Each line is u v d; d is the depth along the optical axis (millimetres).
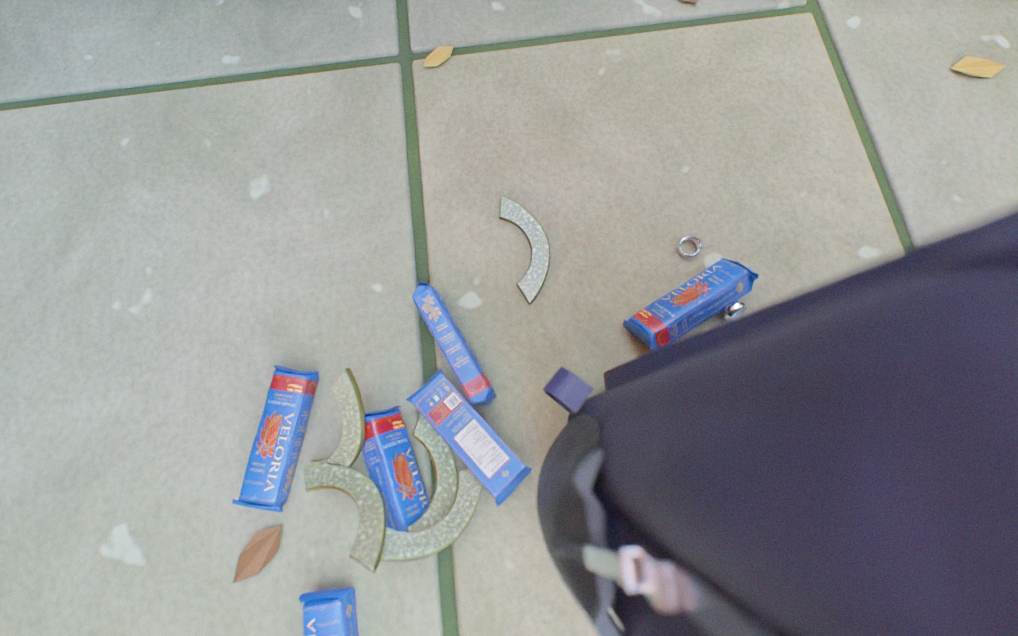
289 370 376
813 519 69
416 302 370
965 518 52
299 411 366
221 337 405
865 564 62
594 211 428
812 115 450
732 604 103
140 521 366
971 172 429
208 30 499
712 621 112
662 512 121
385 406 385
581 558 175
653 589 138
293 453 363
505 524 358
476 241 423
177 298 416
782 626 84
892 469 59
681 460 109
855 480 63
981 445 51
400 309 408
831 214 421
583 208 429
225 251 427
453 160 447
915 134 442
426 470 371
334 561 354
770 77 463
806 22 481
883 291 70
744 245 415
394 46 487
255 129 463
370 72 478
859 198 425
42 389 397
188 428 384
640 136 449
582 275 412
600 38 482
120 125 468
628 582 149
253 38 495
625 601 178
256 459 354
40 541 364
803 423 73
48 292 421
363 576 351
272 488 349
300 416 367
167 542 361
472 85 470
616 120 454
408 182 445
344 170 447
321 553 356
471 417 353
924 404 56
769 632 89
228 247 428
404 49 491
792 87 459
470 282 412
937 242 105
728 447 91
